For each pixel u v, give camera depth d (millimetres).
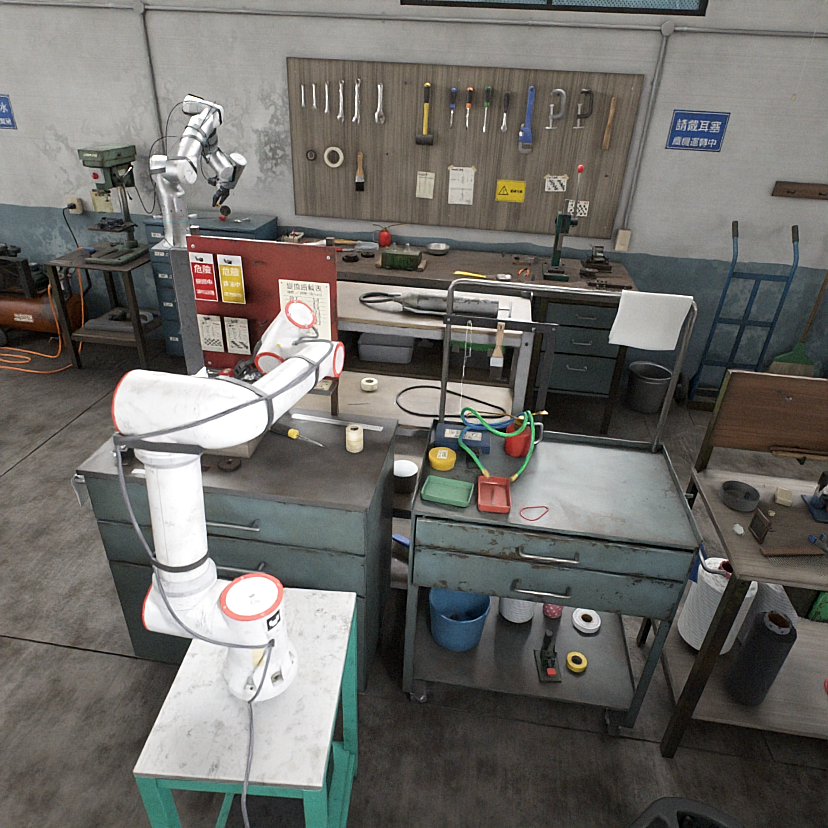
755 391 1683
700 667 1644
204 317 1749
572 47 3196
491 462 1732
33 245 4234
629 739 1907
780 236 3500
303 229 3894
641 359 3992
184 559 1078
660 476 1708
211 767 1050
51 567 2432
